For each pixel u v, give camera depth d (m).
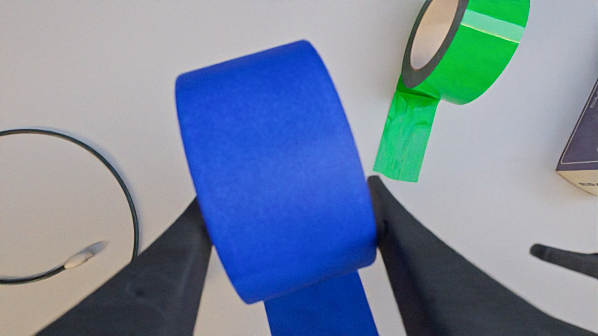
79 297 0.342
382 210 0.100
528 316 0.068
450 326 0.066
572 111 0.429
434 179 0.400
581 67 0.433
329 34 0.388
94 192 0.347
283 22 0.381
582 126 0.417
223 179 0.086
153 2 0.361
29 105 0.341
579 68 0.432
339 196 0.089
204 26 0.368
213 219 0.086
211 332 0.359
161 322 0.066
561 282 0.419
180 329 0.069
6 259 0.334
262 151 0.087
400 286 0.084
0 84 0.338
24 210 0.338
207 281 0.360
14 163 0.338
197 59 0.366
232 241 0.088
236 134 0.088
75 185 0.345
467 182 0.406
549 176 0.421
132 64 0.356
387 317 0.386
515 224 0.413
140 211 0.353
